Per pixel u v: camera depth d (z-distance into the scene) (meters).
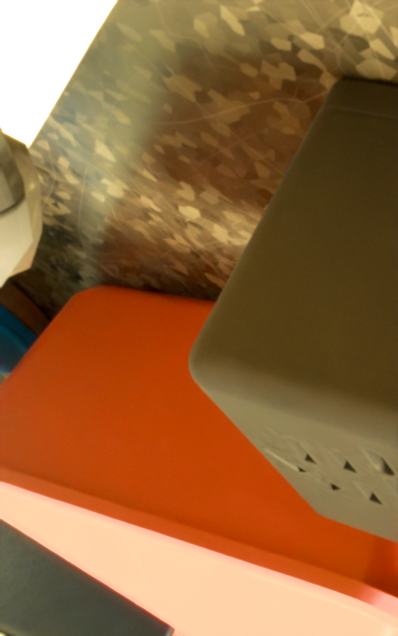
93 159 0.271
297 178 0.192
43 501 0.290
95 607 0.431
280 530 0.255
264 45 0.202
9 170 0.058
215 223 0.273
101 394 0.306
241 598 0.416
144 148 0.255
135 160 0.262
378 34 0.186
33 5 0.151
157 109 0.238
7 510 0.347
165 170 0.260
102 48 0.226
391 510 0.201
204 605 0.406
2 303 0.373
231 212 0.264
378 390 0.171
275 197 0.193
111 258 0.321
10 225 0.057
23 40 0.150
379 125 0.191
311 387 0.176
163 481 0.279
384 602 0.233
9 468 0.306
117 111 0.246
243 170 0.244
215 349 0.184
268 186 0.246
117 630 0.420
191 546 0.259
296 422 0.181
